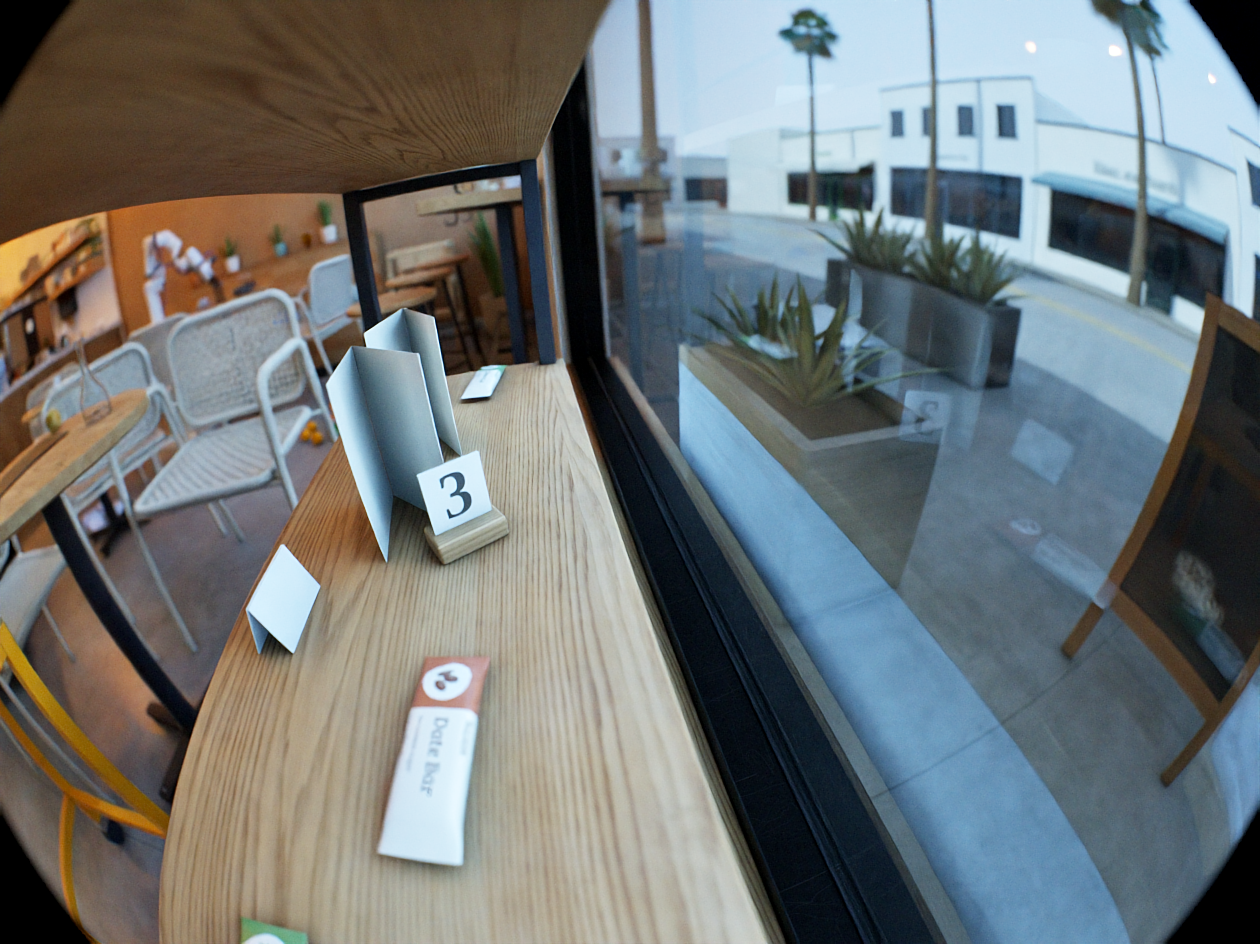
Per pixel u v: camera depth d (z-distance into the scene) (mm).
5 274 1656
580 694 256
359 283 628
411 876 158
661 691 256
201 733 202
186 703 716
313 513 423
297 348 1154
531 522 401
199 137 128
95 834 351
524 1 108
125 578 1207
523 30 133
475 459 361
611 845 179
